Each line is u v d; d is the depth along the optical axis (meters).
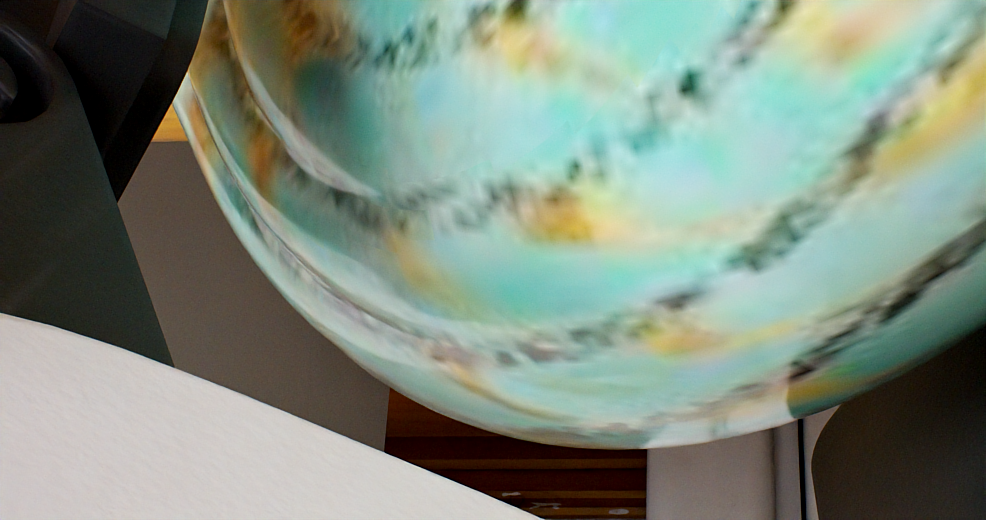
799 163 0.135
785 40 0.132
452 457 1.642
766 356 0.146
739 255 0.139
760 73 0.133
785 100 0.133
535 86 0.142
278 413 0.099
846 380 0.151
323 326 0.173
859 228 0.137
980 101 0.132
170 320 0.882
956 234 0.138
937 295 0.143
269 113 0.167
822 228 0.137
